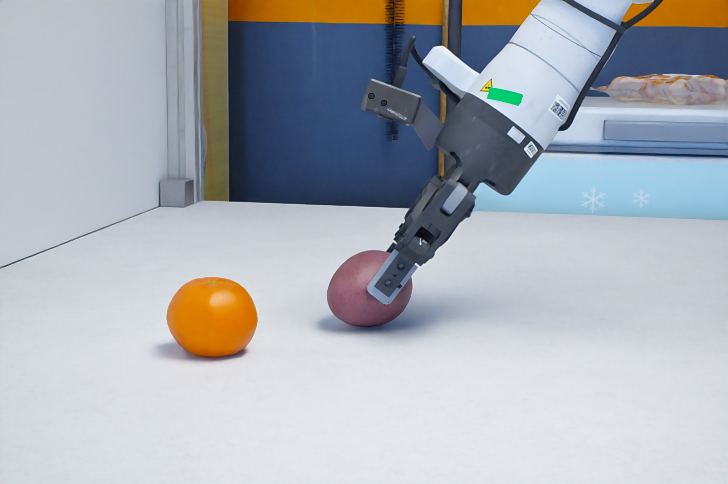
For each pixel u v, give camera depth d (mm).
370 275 826
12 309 895
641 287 1020
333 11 2331
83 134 1241
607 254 1188
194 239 1241
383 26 2321
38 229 1140
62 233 1197
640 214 1753
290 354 774
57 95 1171
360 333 835
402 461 574
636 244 1255
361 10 2322
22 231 1105
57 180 1179
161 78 1486
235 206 1511
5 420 629
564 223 1404
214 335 743
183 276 1036
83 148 1243
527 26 824
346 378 719
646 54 2249
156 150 1479
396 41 2322
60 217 1191
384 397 681
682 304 952
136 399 669
